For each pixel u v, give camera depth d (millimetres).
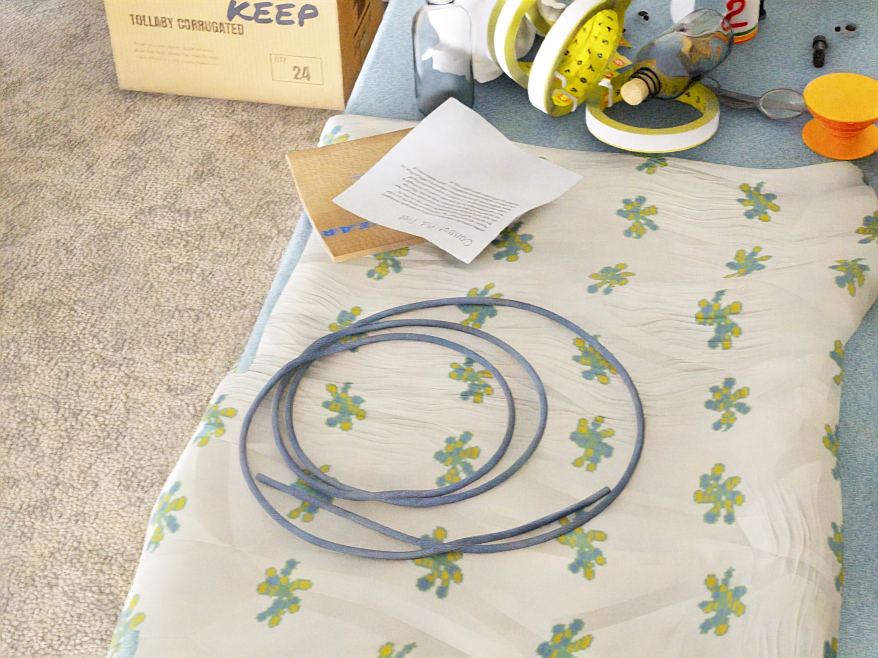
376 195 1049
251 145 2620
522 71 1111
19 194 2540
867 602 803
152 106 2707
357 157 1067
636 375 925
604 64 1121
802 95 1099
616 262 998
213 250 2428
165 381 2224
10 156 2614
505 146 1085
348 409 915
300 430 904
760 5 1190
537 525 842
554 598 811
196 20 2626
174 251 2428
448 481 872
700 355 935
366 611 810
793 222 1021
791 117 1092
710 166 1066
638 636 792
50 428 2163
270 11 2586
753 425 886
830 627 786
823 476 852
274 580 827
